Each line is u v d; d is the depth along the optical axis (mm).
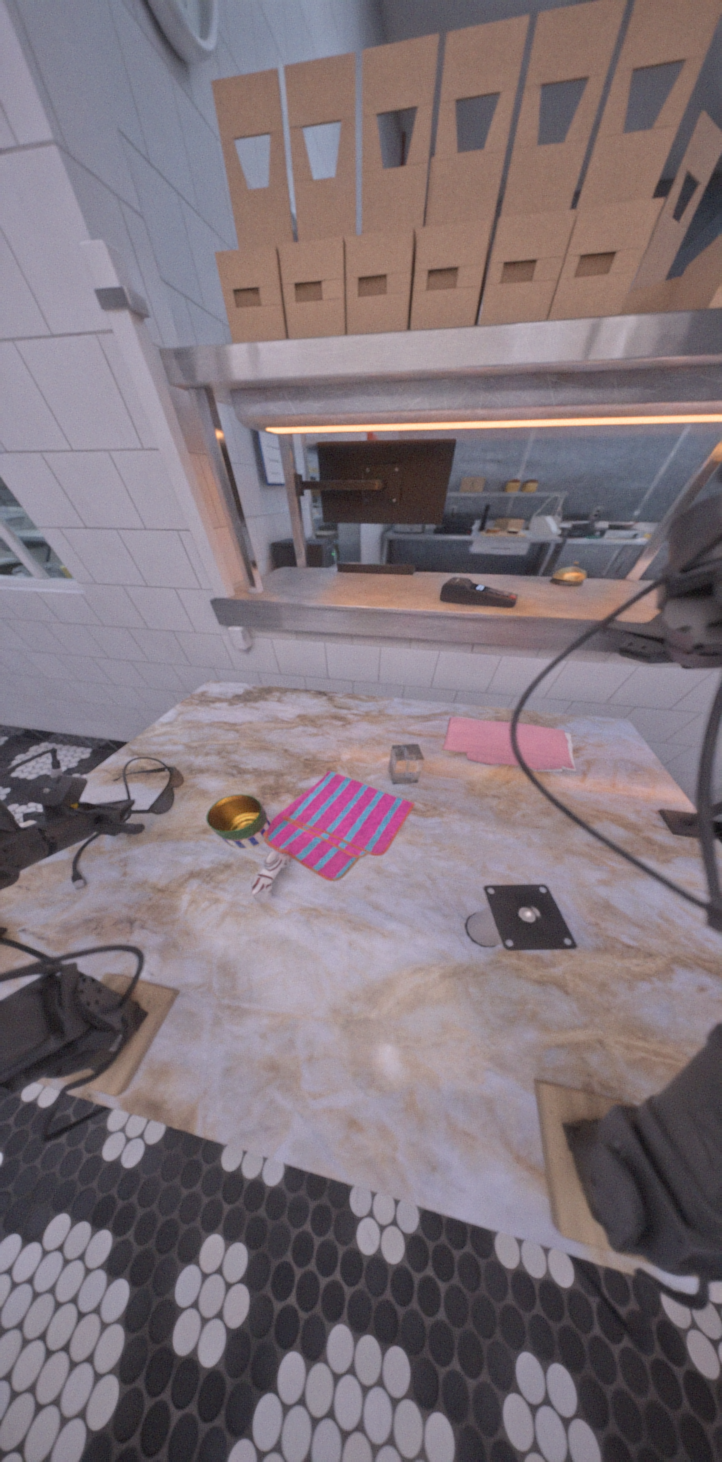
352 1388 504
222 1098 308
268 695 907
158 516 692
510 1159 280
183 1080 318
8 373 547
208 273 714
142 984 367
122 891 467
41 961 198
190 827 555
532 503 3142
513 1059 329
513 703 933
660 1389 504
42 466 655
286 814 562
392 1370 514
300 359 474
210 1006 363
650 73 1379
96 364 518
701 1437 478
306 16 844
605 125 352
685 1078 186
